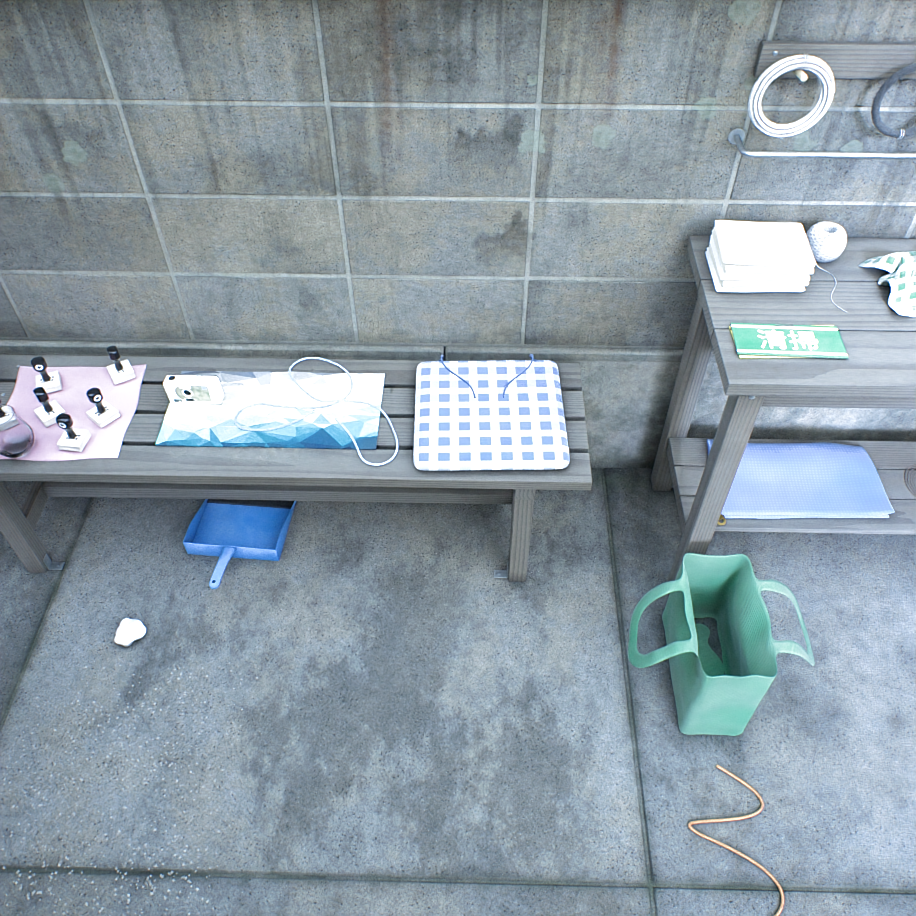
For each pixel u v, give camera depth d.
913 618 2.048
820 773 1.799
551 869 1.673
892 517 1.976
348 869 1.674
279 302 1.972
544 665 1.967
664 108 1.603
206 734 1.858
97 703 1.906
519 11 1.476
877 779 1.790
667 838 1.711
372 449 1.849
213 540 2.202
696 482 2.048
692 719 1.792
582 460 1.829
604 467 2.370
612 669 1.960
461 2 1.467
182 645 2.003
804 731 1.860
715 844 1.704
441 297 1.949
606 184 1.724
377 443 1.863
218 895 1.643
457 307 1.970
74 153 1.699
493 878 1.664
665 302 1.945
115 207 1.791
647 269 1.879
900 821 1.733
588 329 2.010
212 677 1.948
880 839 1.710
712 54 1.524
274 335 2.048
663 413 2.203
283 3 1.475
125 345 2.073
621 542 2.200
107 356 2.055
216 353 2.080
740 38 1.502
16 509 1.992
